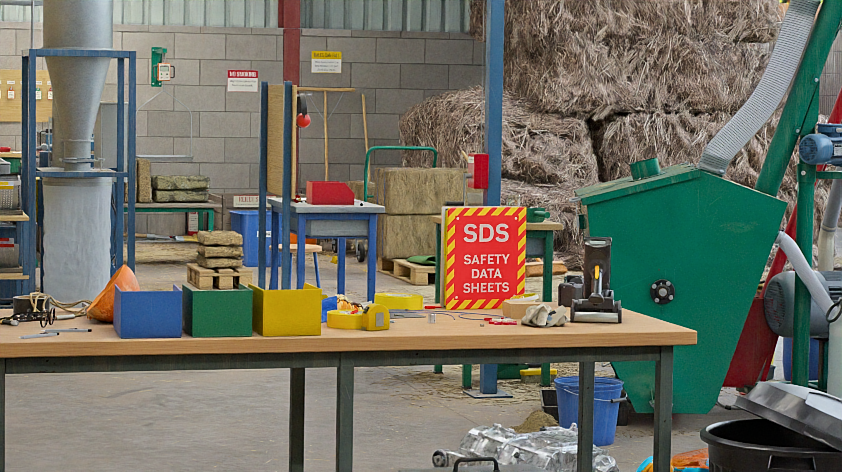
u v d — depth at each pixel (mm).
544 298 10292
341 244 11877
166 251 18232
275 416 9276
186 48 19452
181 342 5300
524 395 10005
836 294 9605
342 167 19941
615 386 8612
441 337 5486
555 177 17296
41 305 5787
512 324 5752
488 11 9874
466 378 10212
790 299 9524
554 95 17366
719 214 8986
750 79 17965
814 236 18118
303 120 11067
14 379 10284
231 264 15021
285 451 8395
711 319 9020
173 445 8490
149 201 16748
